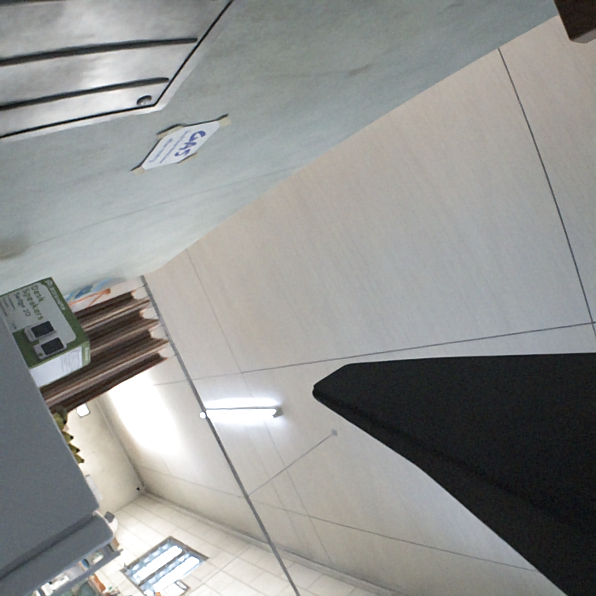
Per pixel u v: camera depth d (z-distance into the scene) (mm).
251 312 3059
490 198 1654
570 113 1341
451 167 1705
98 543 805
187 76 506
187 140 738
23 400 753
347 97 864
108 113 512
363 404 95
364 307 2337
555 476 76
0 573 711
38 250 971
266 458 3814
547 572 76
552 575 76
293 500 3805
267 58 564
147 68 453
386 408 94
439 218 1837
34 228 813
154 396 5140
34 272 1152
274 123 850
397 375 103
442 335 2076
